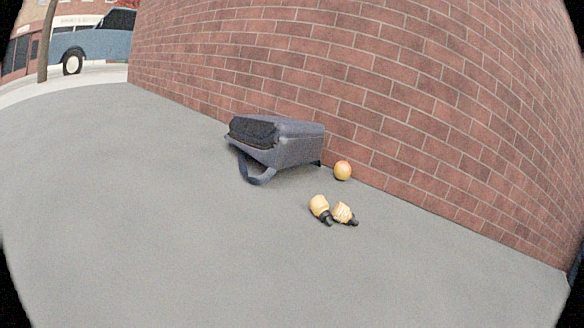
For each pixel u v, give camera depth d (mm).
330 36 788
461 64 552
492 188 558
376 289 333
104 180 354
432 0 537
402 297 313
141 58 1600
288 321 247
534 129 365
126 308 153
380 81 741
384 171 807
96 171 363
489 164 557
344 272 370
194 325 192
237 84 1055
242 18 958
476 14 439
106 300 138
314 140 704
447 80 603
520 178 452
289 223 485
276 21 879
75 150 374
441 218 700
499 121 498
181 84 1290
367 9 686
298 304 281
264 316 246
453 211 678
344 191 734
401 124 737
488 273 352
